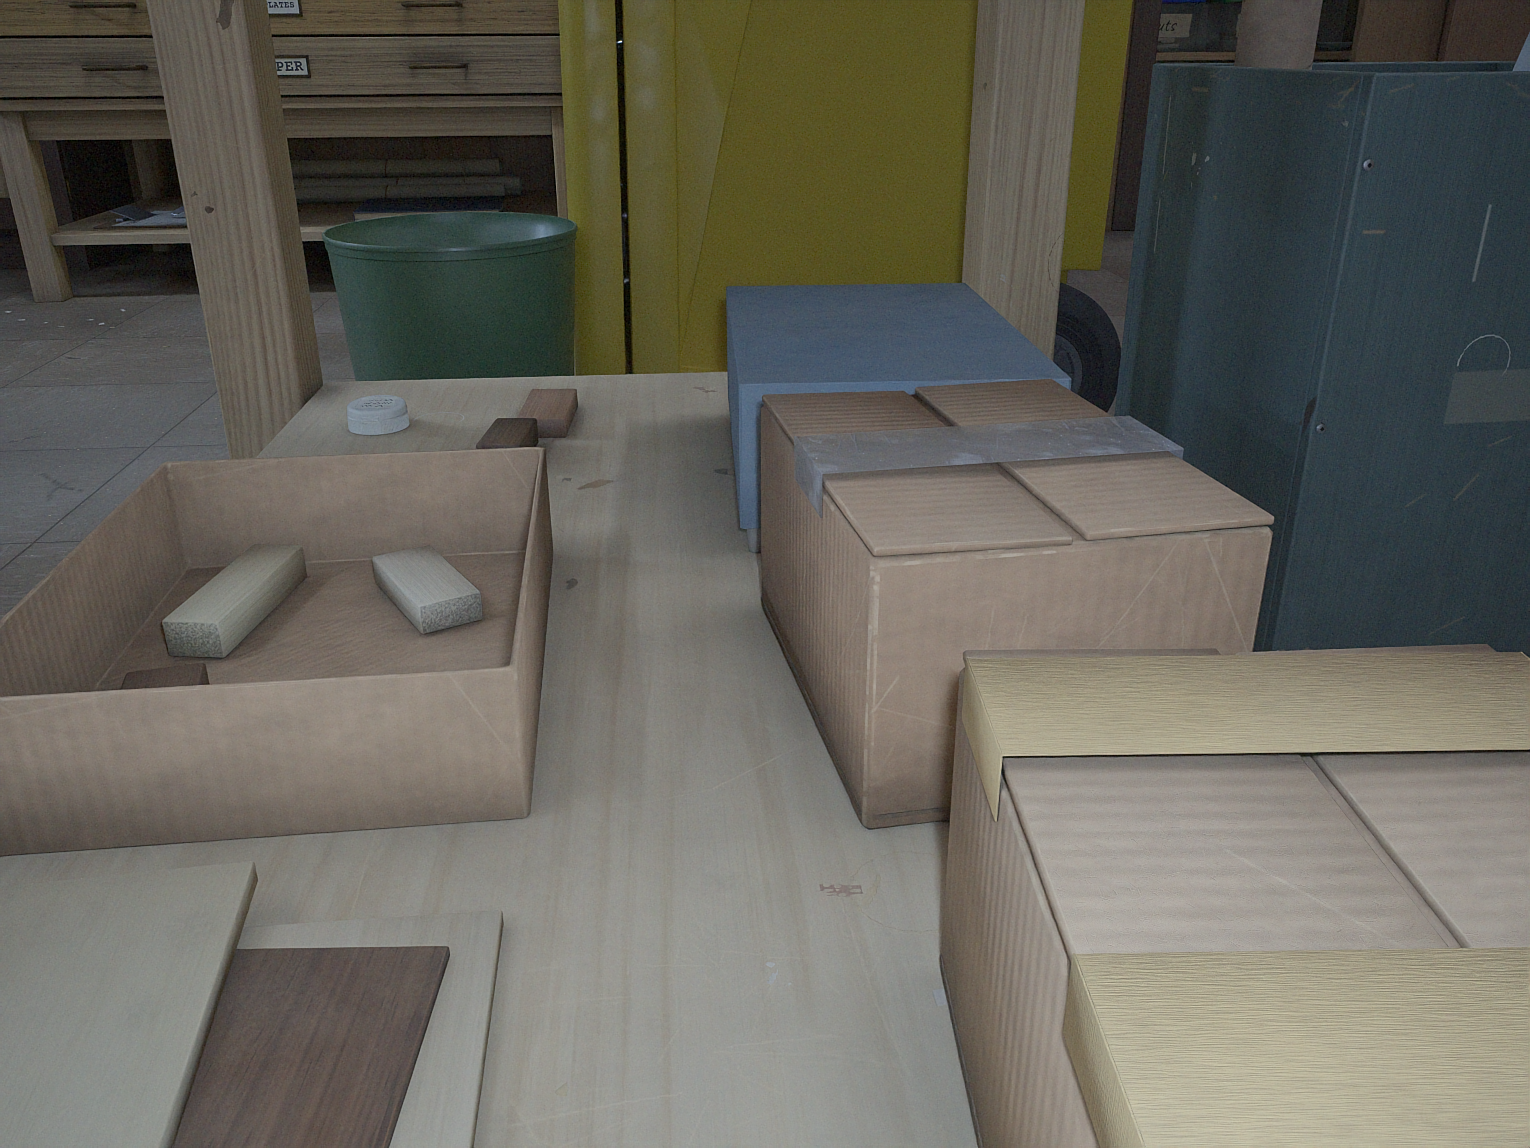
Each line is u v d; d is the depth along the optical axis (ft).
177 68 2.804
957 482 1.479
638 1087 1.075
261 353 3.068
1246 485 2.872
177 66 2.802
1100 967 0.687
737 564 2.142
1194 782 0.877
